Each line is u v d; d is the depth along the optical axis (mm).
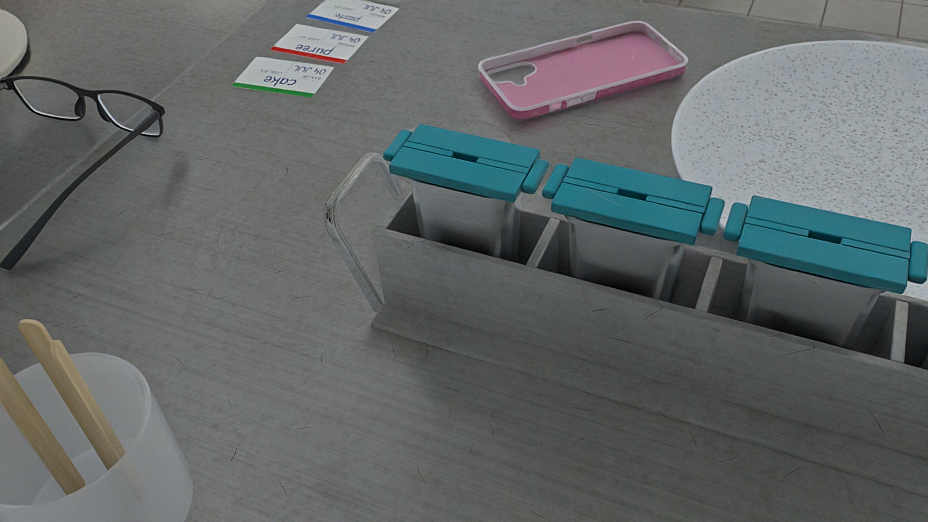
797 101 605
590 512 399
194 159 609
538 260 435
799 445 415
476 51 697
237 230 553
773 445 416
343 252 465
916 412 388
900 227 376
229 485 418
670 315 409
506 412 441
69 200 582
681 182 405
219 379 466
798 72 621
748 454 417
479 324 474
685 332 413
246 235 549
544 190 406
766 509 396
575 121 621
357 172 474
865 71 619
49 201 583
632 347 436
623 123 617
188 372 470
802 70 622
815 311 385
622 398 439
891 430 402
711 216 387
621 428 431
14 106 669
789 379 406
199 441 437
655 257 401
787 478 407
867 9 2467
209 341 486
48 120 653
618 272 418
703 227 383
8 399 357
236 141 623
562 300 433
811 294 379
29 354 485
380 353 473
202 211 568
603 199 399
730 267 432
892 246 368
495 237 437
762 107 600
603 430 431
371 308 498
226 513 407
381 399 451
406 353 472
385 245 460
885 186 543
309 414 446
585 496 405
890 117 591
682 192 399
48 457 387
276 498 412
